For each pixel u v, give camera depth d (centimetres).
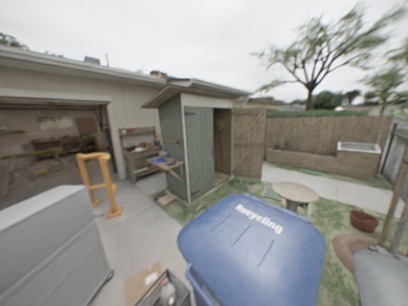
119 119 355.8
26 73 241.5
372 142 345.4
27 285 80.9
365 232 184.9
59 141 645.7
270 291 47.8
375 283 50.0
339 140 386.1
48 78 260.4
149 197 288.1
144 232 198.6
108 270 137.8
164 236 190.4
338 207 235.5
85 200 115.8
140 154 354.8
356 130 360.2
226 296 49.2
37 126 629.8
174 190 289.6
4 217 80.8
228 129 342.4
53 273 93.3
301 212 224.3
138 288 132.0
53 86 266.2
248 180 344.9
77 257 108.9
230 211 88.2
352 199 253.3
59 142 646.1
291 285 49.6
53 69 246.0
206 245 66.2
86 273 115.9
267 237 68.3
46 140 624.1
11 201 295.3
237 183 328.9
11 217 80.5
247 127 319.8
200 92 231.0
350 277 135.4
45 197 101.1
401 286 47.6
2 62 210.9
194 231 74.9
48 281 90.6
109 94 333.4
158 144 402.0
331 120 389.3
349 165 337.5
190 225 80.3
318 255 62.0
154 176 394.5
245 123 319.4
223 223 78.4
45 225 89.5
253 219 80.5
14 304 75.7
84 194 115.1
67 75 278.1
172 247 173.5
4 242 72.5
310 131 427.3
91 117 764.8
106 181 223.7
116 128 353.4
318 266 57.9
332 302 118.1
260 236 69.0
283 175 365.5
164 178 378.3
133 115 379.5
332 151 400.7
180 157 249.6
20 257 78.2
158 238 187.6
